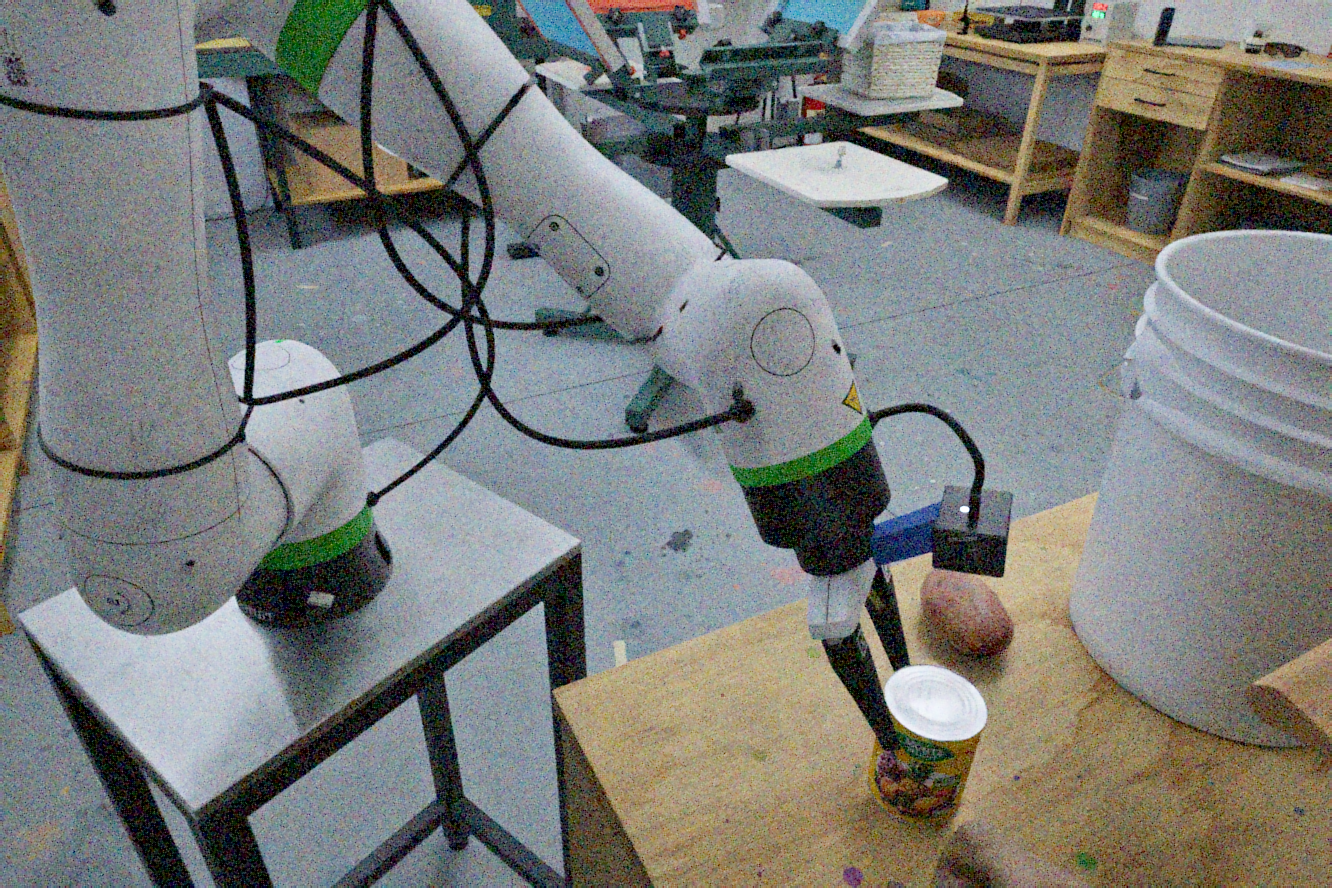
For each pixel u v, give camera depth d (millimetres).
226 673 810
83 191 475
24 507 2408
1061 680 833
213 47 3665
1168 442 715
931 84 3006
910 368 3210
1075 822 706
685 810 708
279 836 1600
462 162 628
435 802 1511
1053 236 4470
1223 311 841
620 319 691
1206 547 708
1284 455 638
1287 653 710
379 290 3717
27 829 1602
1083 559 876
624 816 703
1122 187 4522
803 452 581
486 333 714
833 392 580
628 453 2695
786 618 896
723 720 785
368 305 3585
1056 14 4414
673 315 636
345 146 4068
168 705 778
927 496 2536
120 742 791
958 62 5574
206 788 708
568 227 654
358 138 4077
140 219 497
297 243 4091
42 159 464
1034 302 3748
